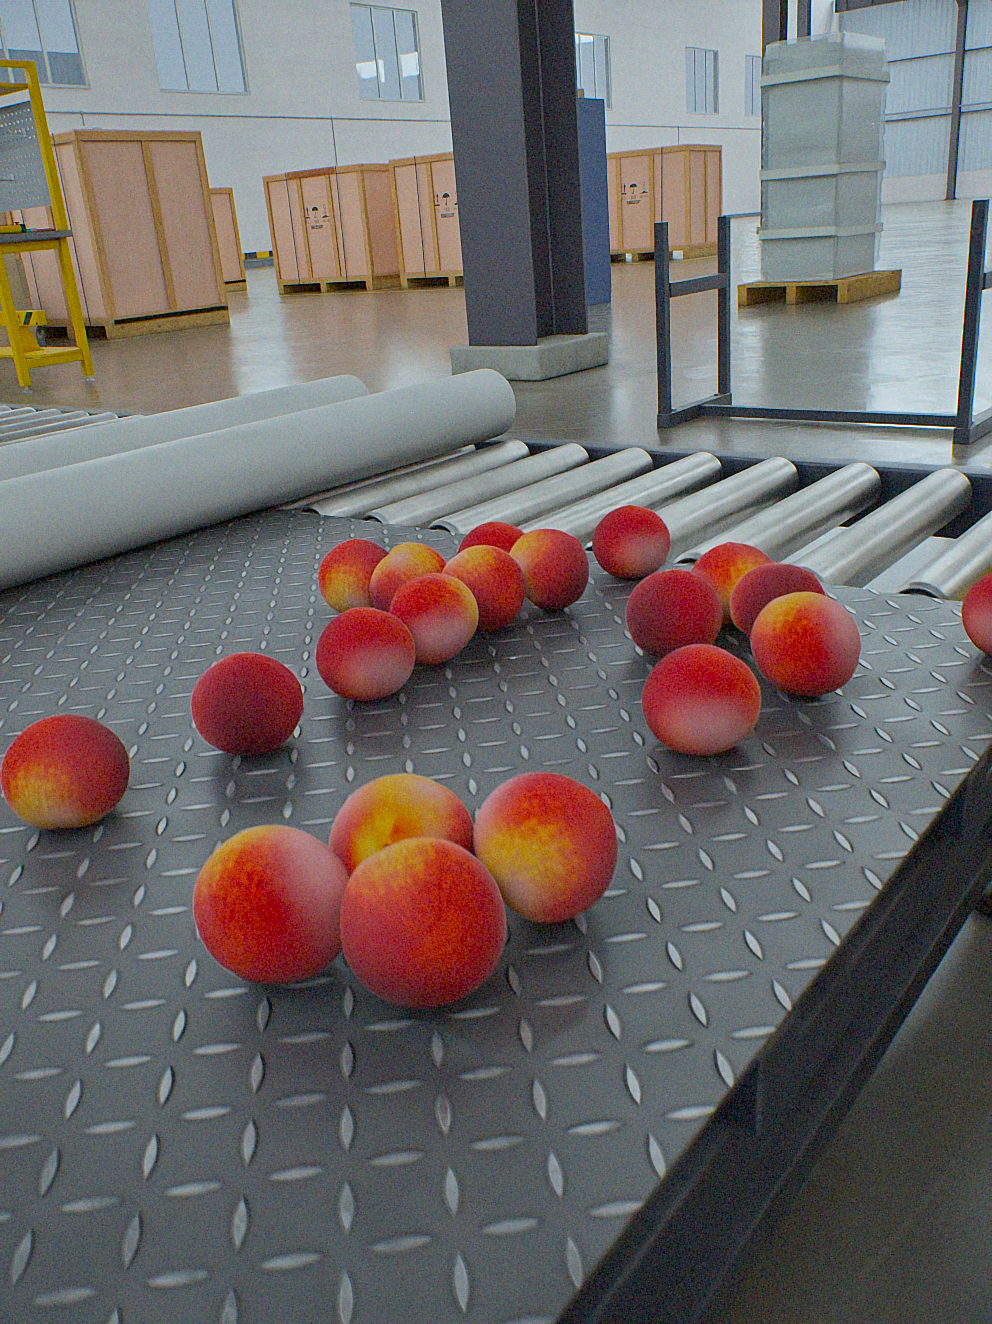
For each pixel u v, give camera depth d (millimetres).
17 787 644
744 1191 572
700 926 535
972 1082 782
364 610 813
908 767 666
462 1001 497
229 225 14600
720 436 3027
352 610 813
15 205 5524
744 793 652
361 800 537
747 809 635
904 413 2952
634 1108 430
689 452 1602
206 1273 375
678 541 1247
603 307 7500
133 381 5442
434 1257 374
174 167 8356
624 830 624
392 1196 399
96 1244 389
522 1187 399
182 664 926
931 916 776
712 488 1352
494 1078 451
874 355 4297
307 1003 504
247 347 6720
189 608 1068
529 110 4317
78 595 1138
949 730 708
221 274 8826
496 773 700
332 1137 428
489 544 999
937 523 1257
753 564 868
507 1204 392
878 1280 645
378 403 1544
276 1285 369
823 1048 564
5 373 6365
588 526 1304
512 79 4005
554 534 955
